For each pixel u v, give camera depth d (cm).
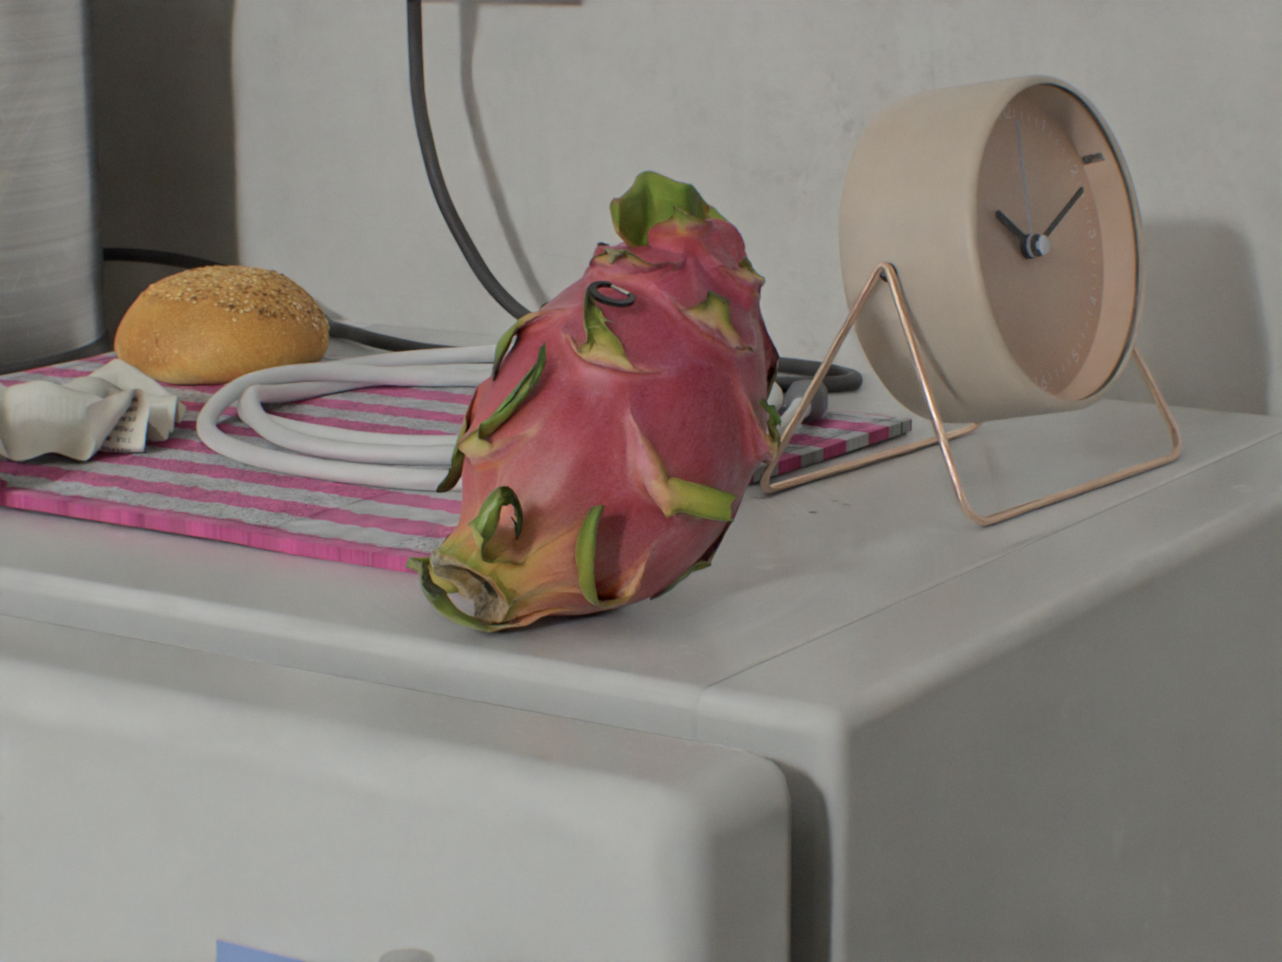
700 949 65.3
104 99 134.8
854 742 69.8
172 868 72.4
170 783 71.9
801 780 69.9
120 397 94.9
